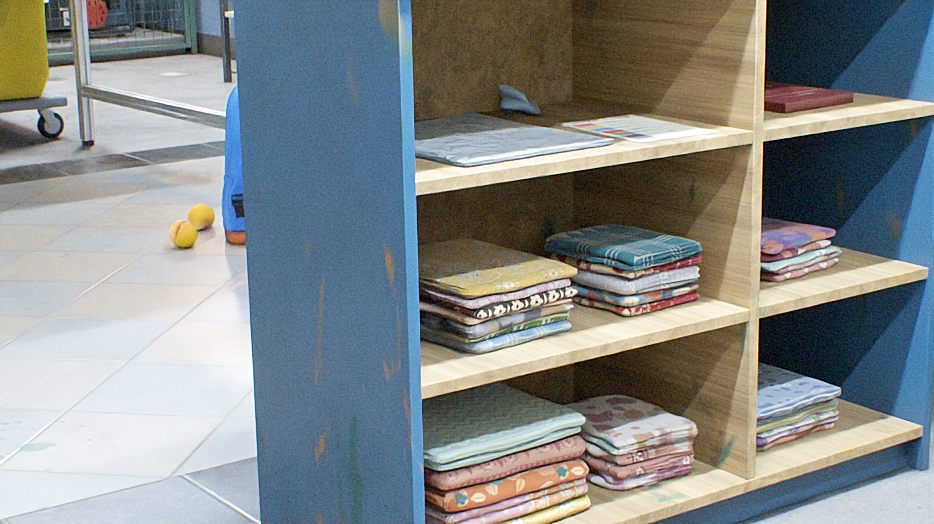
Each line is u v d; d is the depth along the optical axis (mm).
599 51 2581
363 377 2149
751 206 2359
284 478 2379
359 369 2154
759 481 2469
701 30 2387
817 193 2783
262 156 2282
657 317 2362
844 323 2779
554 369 2738
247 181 2331
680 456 2463
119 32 8697
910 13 2566
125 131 6271
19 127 6416
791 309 2447
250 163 2315
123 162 5620
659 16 2456
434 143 2239
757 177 2352
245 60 2280
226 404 3091
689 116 2436
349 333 2161
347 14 2043
